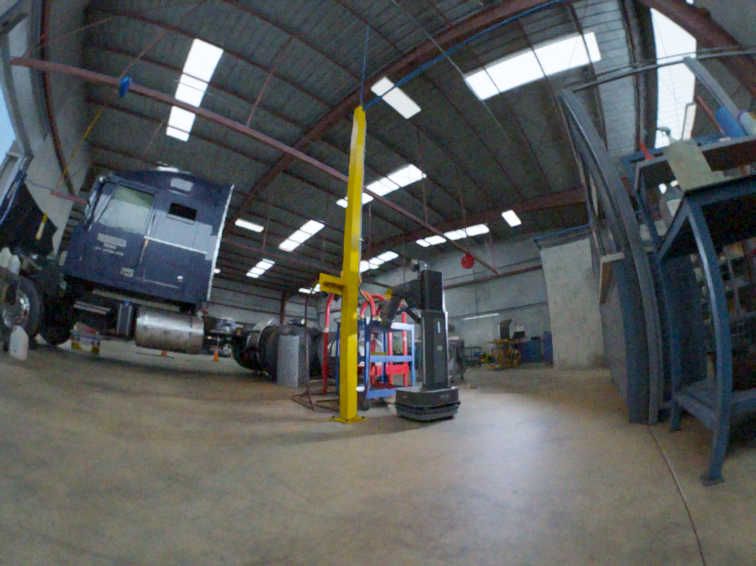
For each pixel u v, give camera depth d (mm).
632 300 1131
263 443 1217
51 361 1442
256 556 359
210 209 4064
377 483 857
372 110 7620
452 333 18212
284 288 26981
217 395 2429
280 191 12665
